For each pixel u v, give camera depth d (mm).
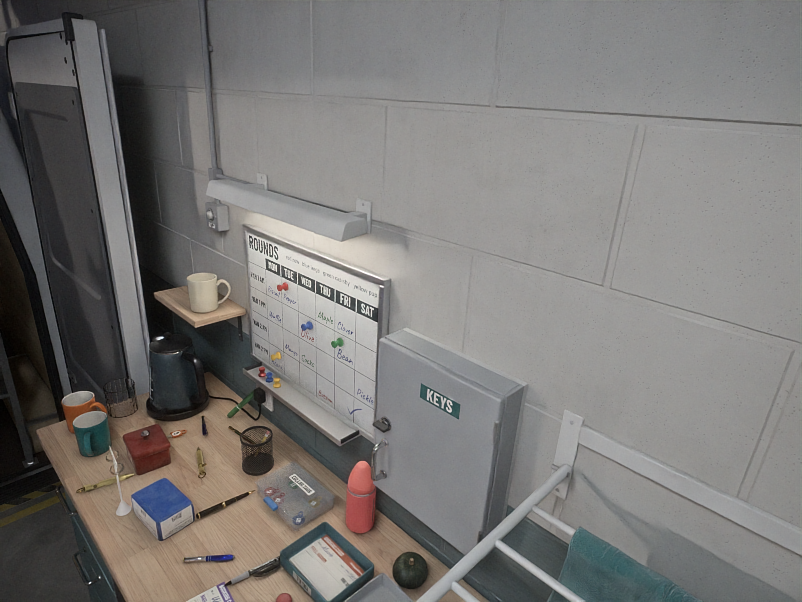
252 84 1193
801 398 571
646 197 638
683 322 641
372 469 1009
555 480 762
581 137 678
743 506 632
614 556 633
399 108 891
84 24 1298
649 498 729
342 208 1065
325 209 988
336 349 1176
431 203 890
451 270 893
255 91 1193
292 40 1053
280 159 1183
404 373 926
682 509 698
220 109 1323
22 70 1694
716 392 633
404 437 969
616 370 719
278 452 1399
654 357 677
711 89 564
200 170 1487
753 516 626
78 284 1801
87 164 1424
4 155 2101
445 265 900
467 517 896
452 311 914
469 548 911
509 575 967
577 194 700
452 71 797
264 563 1055
